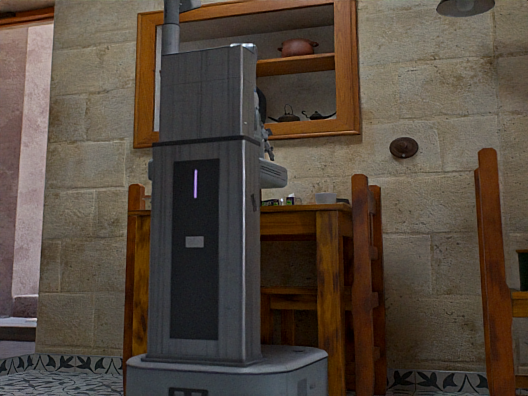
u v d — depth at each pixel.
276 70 2.826
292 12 2.718
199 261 1.592
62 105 2.956
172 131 1.702
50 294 2.807
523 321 2.231
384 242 2.418
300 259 2.503
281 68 2.798
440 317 2.314
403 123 2.471
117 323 2.689
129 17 2.927
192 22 2.827
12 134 4.130
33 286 4.056
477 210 2.081
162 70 1.746
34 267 4.069
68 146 2.909
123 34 2.921
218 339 1.543
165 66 1.743
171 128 1.704
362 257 1.993
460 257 2.328
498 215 1.726
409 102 2.478
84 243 2.801
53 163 2.917
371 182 2.470
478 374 2.235
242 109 1.643
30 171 4.140
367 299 1.967
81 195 2.845
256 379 1.485
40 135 4.218
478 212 2.079
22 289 3.998
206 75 1.692
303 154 2.571
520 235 2.280
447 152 2.403
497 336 1.677
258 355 1.583
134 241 2.236
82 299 2.756
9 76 4.192
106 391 2.263
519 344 2.224
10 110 4.150
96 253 2.775
